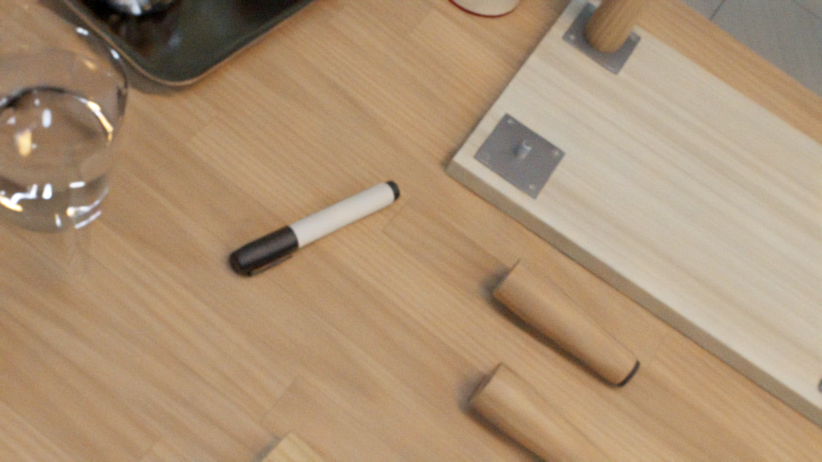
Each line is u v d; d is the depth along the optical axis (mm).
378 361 692
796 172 872
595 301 768
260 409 652
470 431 686
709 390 757
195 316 671
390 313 714
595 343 718
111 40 732
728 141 868
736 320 774
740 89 932
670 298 767
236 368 661
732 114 886
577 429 681
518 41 883
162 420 631
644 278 769
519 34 888
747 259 808
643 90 870
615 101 854
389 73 824
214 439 634
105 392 630
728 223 821
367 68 820
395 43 842
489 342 724
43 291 651
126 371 640
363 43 832
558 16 913
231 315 679
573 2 901
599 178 807
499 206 784
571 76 854
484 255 761
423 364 701
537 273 724
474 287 744
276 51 802
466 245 761
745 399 762
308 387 669
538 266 770
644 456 714
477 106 833
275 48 803
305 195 743
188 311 672
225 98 766
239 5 812
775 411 764
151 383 641
